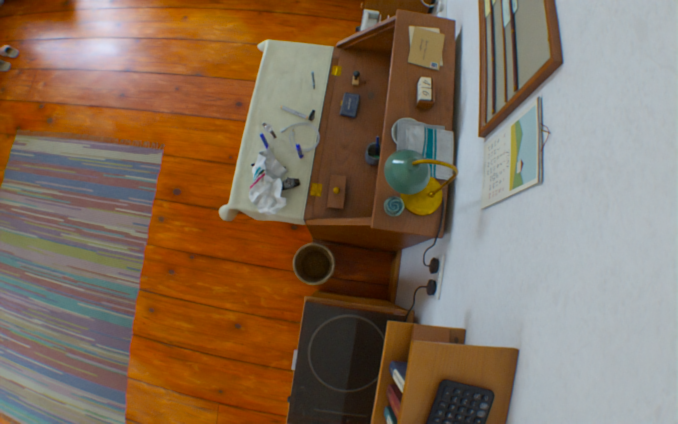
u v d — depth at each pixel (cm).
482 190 93.5
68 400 194.6
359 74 151.3
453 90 127.0
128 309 208.7
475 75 112.4
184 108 235.1
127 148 228.8
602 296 41.9
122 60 242.6
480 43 103.6
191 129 232.3
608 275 41.5
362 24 184.4
